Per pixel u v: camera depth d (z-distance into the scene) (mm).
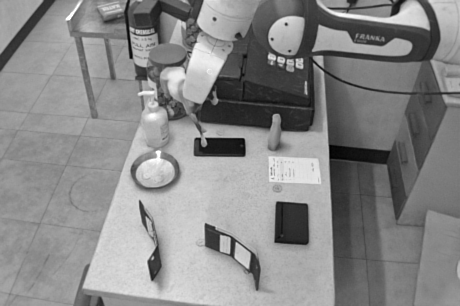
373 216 2388
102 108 2940
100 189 2481
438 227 1277
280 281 1104
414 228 2336
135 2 1988
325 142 1435
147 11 735
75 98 3006
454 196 2155
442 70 1892
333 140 2564
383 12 2001
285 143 1429
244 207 1257
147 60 2119
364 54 669
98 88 3081
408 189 2167
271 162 1372
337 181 2551
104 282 1091
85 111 2918
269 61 1450
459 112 1811
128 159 1371
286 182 1319
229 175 1335
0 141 2720
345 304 2045
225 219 1228
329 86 2316
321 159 1385
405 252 2236
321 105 1557
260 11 644
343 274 2151
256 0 726
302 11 622
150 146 1406
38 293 2046
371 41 650
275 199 1277
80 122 2846
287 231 1180
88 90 2714
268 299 1071
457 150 1952
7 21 3215
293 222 1200
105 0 2663
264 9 638
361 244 2268
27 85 3100
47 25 3648
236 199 1275
